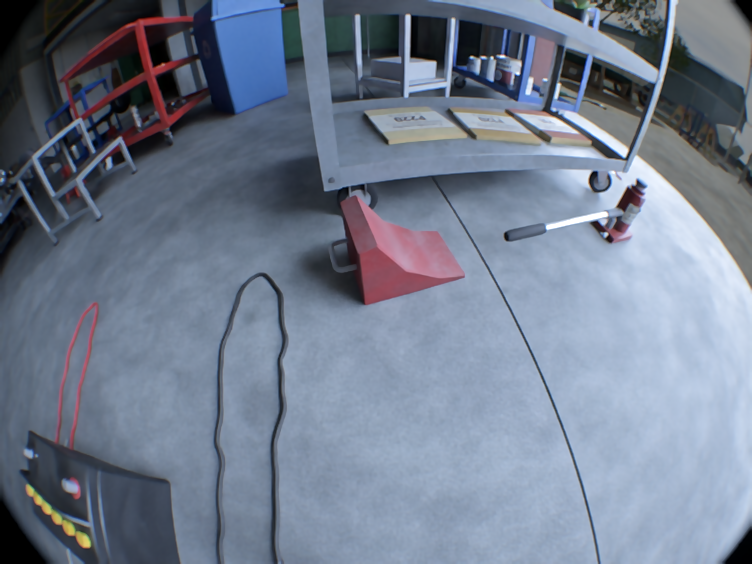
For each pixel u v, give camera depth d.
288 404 0.384
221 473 0.295
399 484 0.310
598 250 0.595
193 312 0.489
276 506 0.274
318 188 0.757
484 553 0.228
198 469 0.297
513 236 0.535
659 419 0.303
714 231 0.725
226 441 0.336
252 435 0.347
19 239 0.903
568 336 0.446
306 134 1.047
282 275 0.551
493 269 0.555
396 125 0.701
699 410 0.277
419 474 0.318
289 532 0.254
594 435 0.321
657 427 0.294
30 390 0.260
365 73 2.053
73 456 0.136
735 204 1.174
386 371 0.423
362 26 3.042
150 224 0.702
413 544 0.249
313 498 0.293
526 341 0.450
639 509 0.201
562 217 0.679
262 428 0.356
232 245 0.615
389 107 0.855
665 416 0.302
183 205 0.753
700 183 1.179
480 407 0.378
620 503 0.226
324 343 0.454
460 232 0.629
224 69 1.139
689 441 0.244
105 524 0.096
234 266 0.570
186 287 0.532
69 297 0.501
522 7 0.282
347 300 0.511
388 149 0.624
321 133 0.425
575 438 0.325
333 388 0.404
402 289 0.498
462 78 1.572
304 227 0.647
